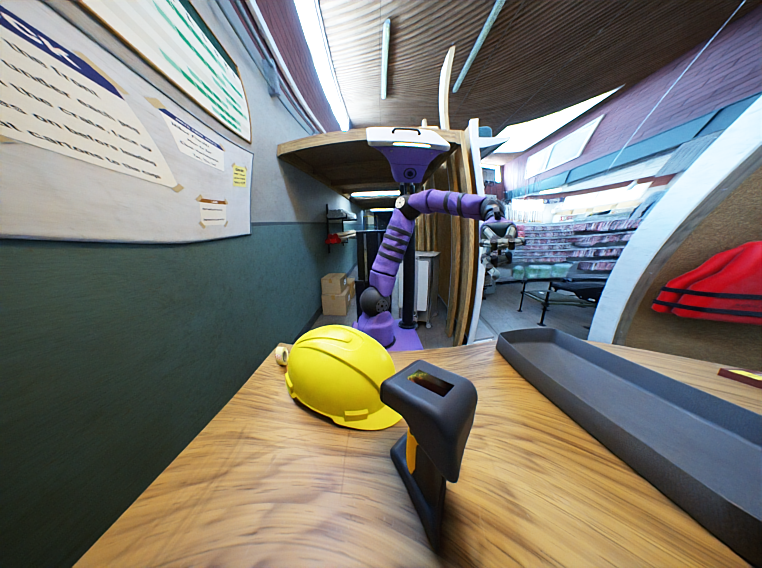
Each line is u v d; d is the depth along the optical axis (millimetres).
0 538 557
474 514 212
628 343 1489
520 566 201
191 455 273
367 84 3531
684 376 430
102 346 560
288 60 1617
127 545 235
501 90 3973
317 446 257
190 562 213
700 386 414
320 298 2931
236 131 979
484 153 1602
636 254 1375
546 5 3065
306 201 2397
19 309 498
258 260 1417
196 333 752
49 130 538
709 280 1283
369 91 3744
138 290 593
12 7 569
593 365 410
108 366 573
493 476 233
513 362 392
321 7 2597
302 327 2214
